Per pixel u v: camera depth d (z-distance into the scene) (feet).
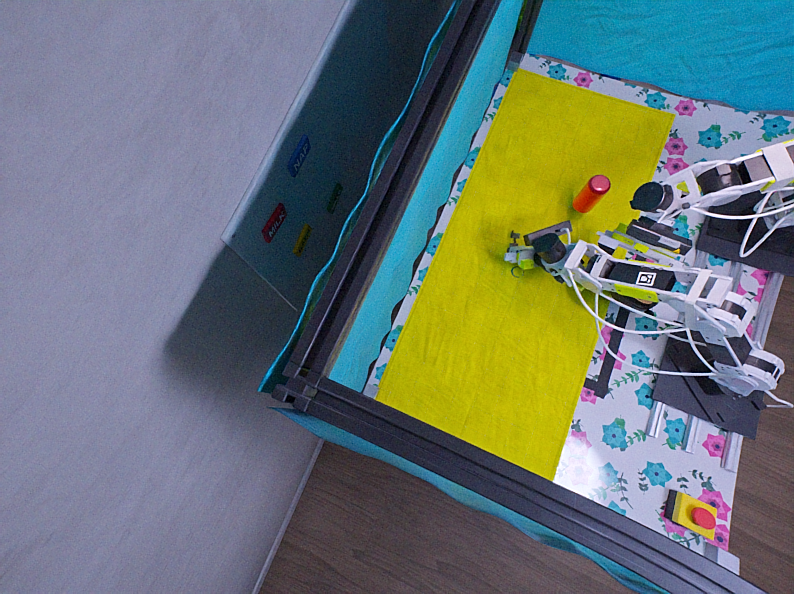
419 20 3.685
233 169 1.937
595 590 6.231
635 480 3.879
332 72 2.447
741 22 4.173
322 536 6.459
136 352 1.786
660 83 4.857
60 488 1.720
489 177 4.670
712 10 4.174
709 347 3.357
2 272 1.199
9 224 1.169
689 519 3.643
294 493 6.273
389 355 4.203
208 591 4.079
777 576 6.305
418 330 4.257
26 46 1.090
